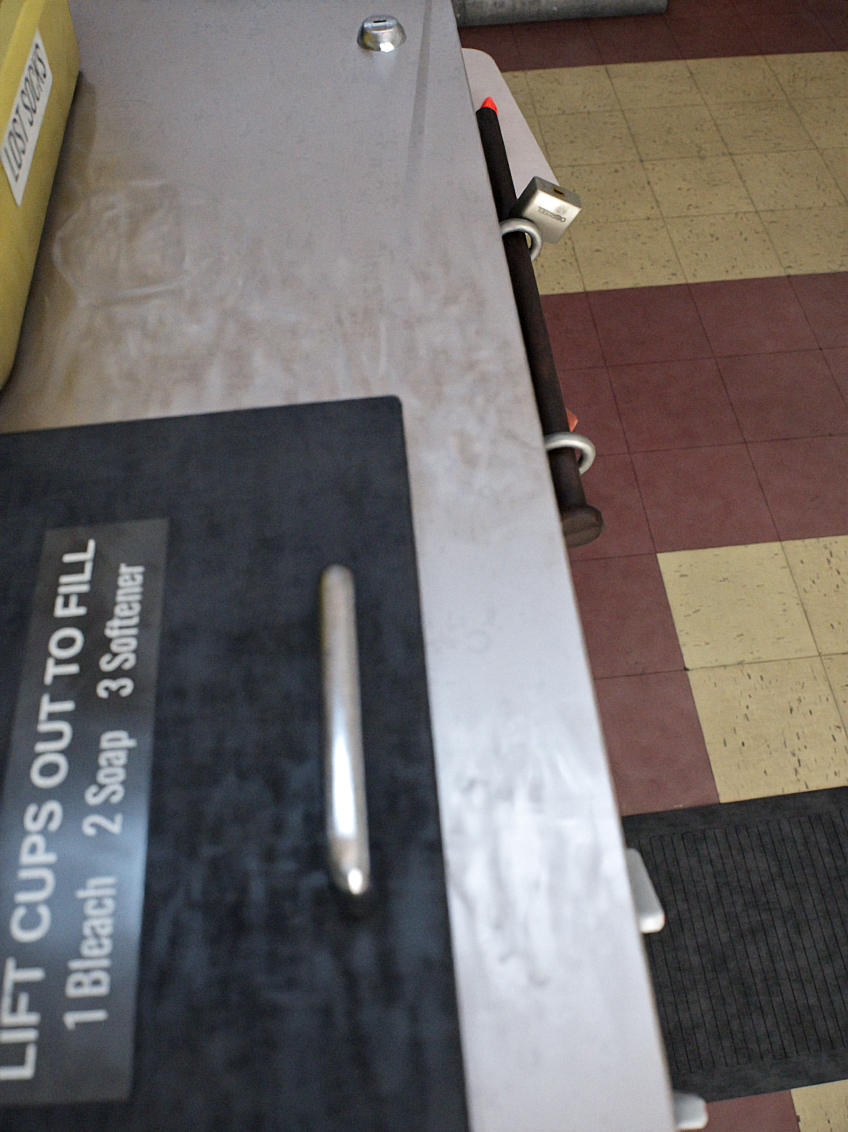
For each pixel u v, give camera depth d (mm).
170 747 295
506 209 665
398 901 267
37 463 363
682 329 2466
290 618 319
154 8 600
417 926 263
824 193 2765
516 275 627
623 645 1963
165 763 292
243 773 290
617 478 2203
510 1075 257
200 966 259
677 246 2651
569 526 515
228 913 267
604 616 2002
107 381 411
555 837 293
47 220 478
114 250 461
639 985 268
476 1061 259
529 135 1747
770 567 2052
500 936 278
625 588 2038
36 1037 249
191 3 601
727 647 1949
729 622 1981
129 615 322
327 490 349
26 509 350
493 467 375
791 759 1810
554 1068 257
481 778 305
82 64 565
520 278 624
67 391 409
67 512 349
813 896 1659
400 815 280
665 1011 1568
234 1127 236
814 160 2858
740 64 3177
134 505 349
